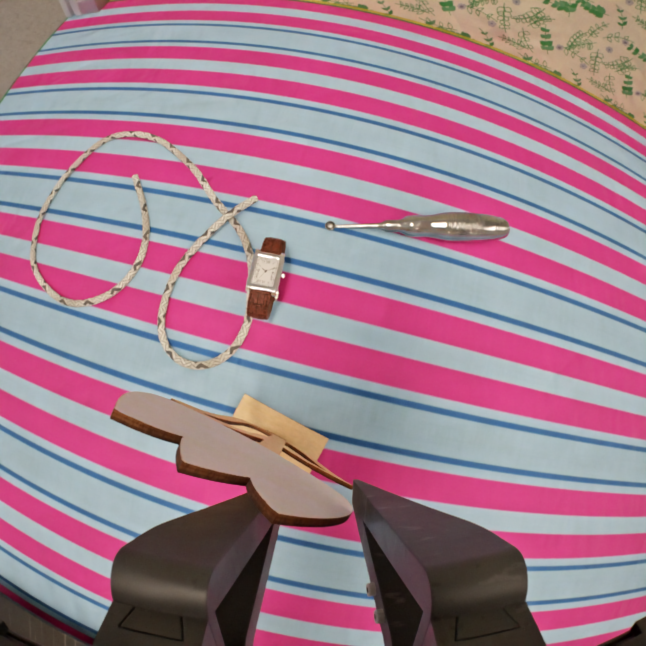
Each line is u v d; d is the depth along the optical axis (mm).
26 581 291
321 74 430
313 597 316
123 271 368
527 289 386
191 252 368
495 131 427
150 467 333
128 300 362
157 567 60
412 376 362
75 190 383
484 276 386
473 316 377
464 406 359
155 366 351
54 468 324
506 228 367
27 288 358
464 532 77
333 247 383
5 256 364
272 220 385
